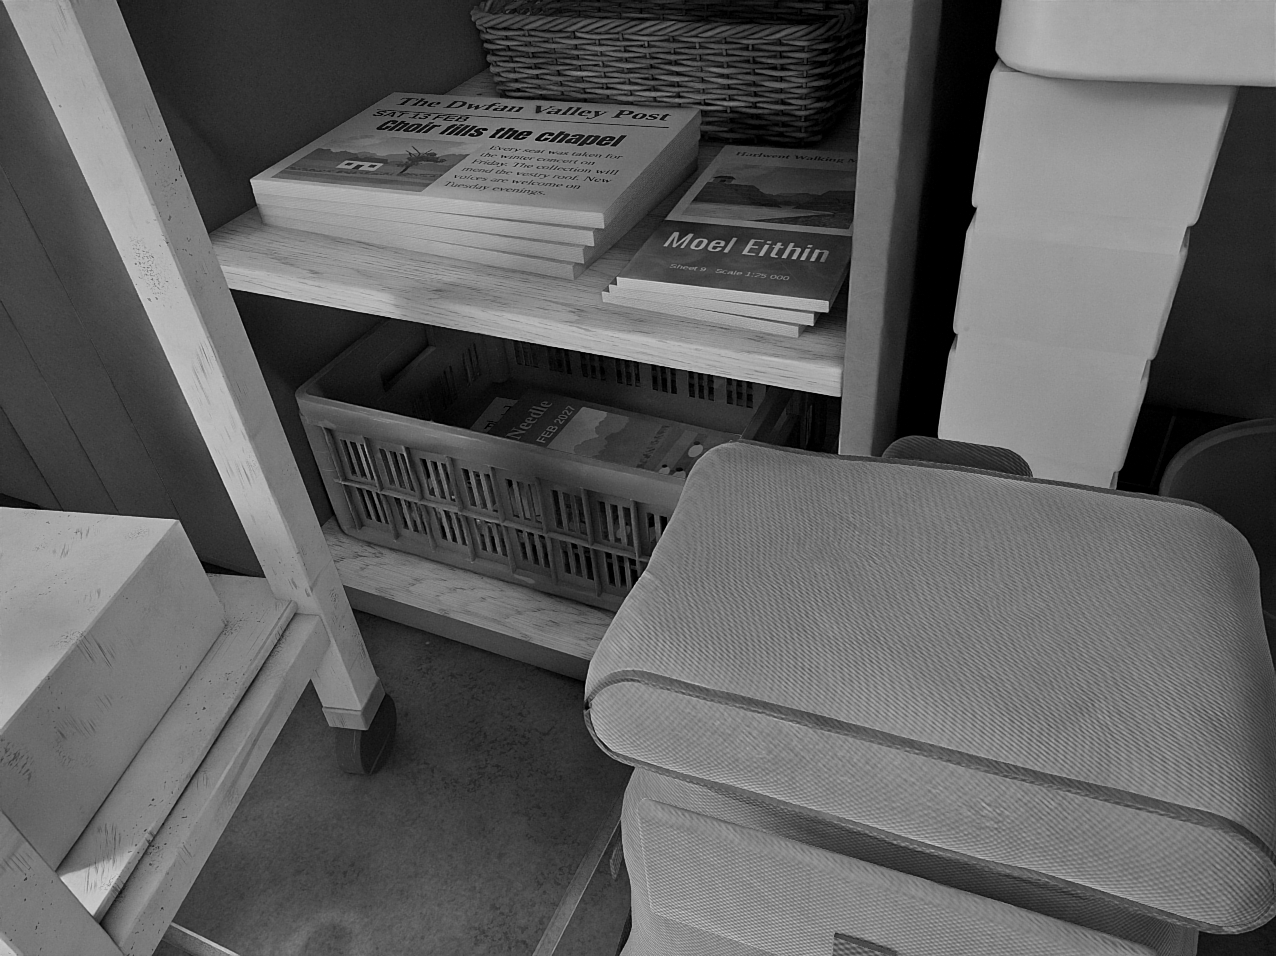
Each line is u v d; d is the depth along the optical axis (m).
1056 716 0.318
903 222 0.516
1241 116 0.852
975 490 0.407
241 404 0.626
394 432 0.817
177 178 0.557
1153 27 0.400
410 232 0.715
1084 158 0.458
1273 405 0.987
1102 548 0.376
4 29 0.644
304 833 0.834
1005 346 0.530
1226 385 0.994
